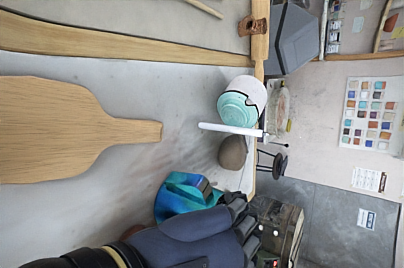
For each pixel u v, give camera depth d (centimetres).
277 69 174.0
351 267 254.5
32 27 20.6
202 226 17.0
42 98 20.3
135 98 31.3
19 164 19.5
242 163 51.5
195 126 44.7
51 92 20.9
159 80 34.8
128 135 29.1
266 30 54.1
